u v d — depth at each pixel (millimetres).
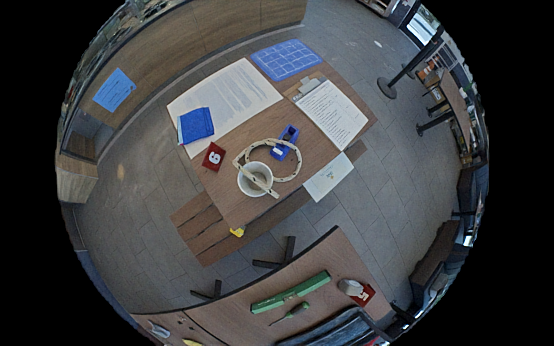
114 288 804
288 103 591
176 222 739
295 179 540
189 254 1101
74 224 805
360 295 379
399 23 1853
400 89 1532
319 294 420
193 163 536
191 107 576
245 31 1353
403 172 1312
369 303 402
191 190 1210
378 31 1833
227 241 737
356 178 1280
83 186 905
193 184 1220
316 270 439
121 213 1109
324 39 1606
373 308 393
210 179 528
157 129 1295
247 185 493
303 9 1348
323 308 405
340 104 598
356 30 1740
